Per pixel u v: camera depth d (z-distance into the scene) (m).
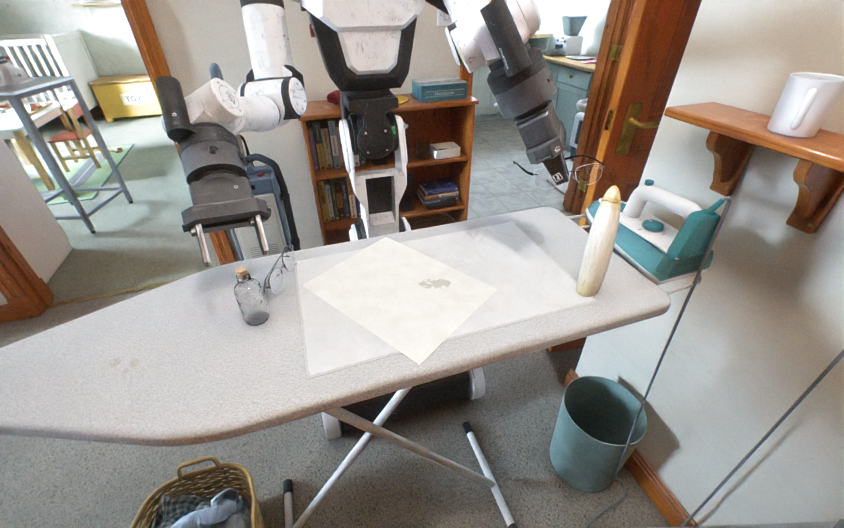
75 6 4.349
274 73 0.843
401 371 0.540
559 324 0.613
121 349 0.577
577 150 2.555
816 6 0.637
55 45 3.914
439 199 2.071
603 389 1.242
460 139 1.956
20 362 0.558
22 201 2.047
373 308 0.645
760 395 0.840
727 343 0.889
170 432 0.470
